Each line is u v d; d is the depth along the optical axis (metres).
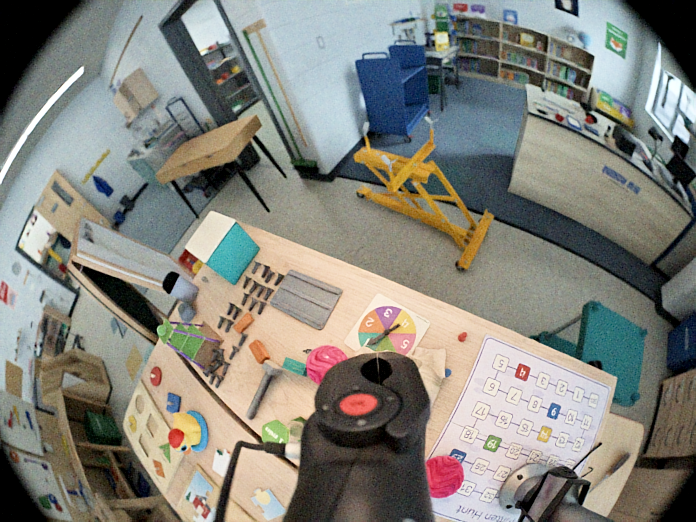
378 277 0.495
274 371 0.417
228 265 0.531
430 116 2.296
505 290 1.280
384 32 1.579
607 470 0.282
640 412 0.585
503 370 0.354
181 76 1.352
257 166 2.504
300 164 1.855
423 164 1.232
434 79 2.371
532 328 1.137
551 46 1.456
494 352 0.373
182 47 1.059
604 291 1.063
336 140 1.841
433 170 1.232
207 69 1.423
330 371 0.155
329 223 1.805
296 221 1.897
